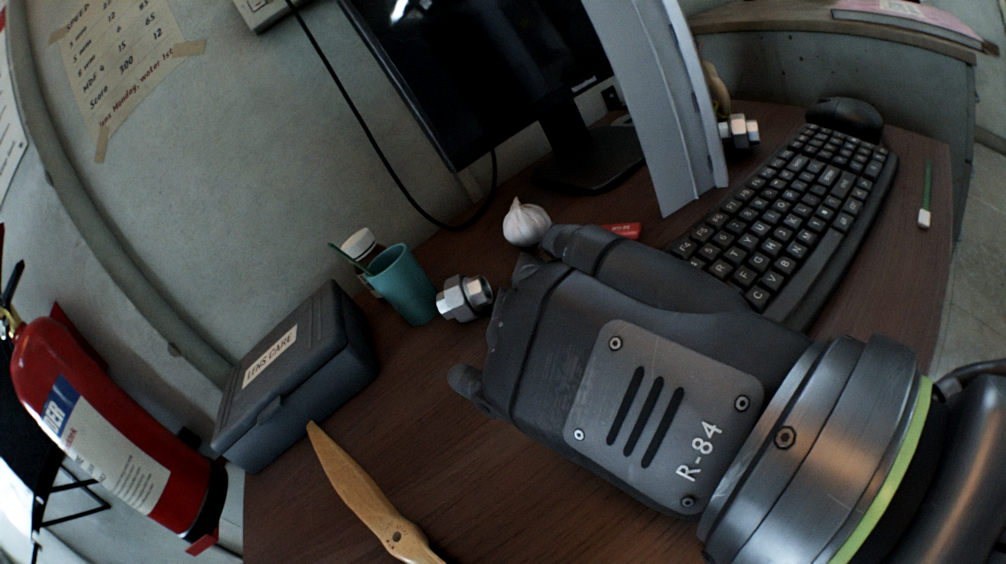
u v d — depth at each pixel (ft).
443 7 0.967
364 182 1.609
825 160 0.744
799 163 0.779
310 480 0.911
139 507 0.764
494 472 0.699
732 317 0.226
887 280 0.483
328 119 1.418
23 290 0.571
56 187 0.631
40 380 0.467
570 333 0.284
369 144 1.550
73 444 0.556
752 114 1.239
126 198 1.029
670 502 0.209
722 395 0.194
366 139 1.535
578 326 0.280
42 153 0.517
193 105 1.073
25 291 0.583
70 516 0.735
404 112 1.563
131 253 1.123
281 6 1.006
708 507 0.169
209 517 1.006
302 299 1.665
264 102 1.246
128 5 0.613
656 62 0.782
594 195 1.336
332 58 1.308
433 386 0.987
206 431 1.363
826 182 0.684
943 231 0.407
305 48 1.231
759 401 0.180
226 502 1.531
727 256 0.713
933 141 0.536
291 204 1.483
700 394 0.203
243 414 0.959
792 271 0.605
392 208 1.719
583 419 0.266
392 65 0.975
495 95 1.150
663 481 0.211
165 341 1.148
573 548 0.507
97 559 1.106
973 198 1.618
